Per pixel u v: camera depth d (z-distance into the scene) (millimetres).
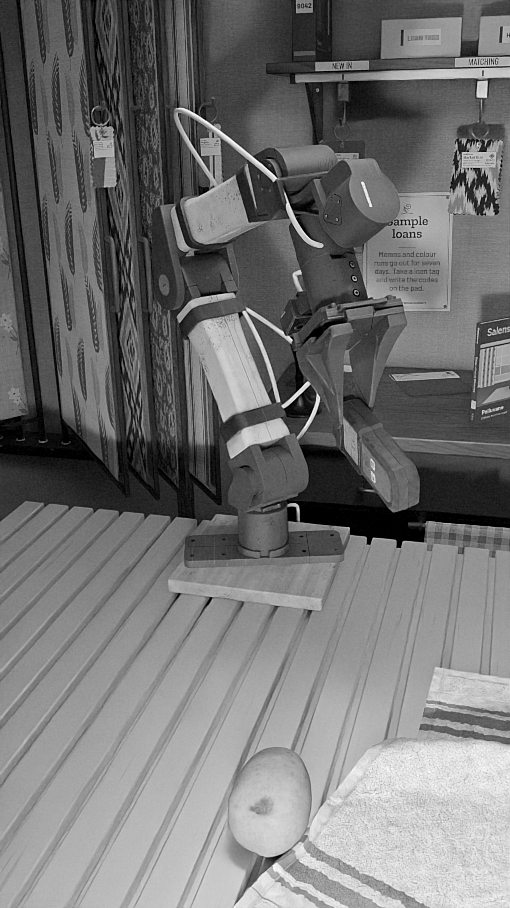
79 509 1286
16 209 2197
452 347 2135
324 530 1143
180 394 1794
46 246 2169
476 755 741
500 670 896
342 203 795
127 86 1593
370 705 849
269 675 899
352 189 786
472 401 1760
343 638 958
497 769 733
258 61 2005
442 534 1747
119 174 1717
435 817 706
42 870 684
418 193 2023
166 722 833
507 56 1676
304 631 973
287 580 1044
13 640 969
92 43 1583
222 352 1049
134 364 1853
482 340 1708
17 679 901
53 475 2560
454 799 723
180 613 1014
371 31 1923
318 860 668
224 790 747
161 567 1124
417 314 2127
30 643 972
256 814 663
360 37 1933
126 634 975
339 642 951
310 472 1827
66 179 1882
